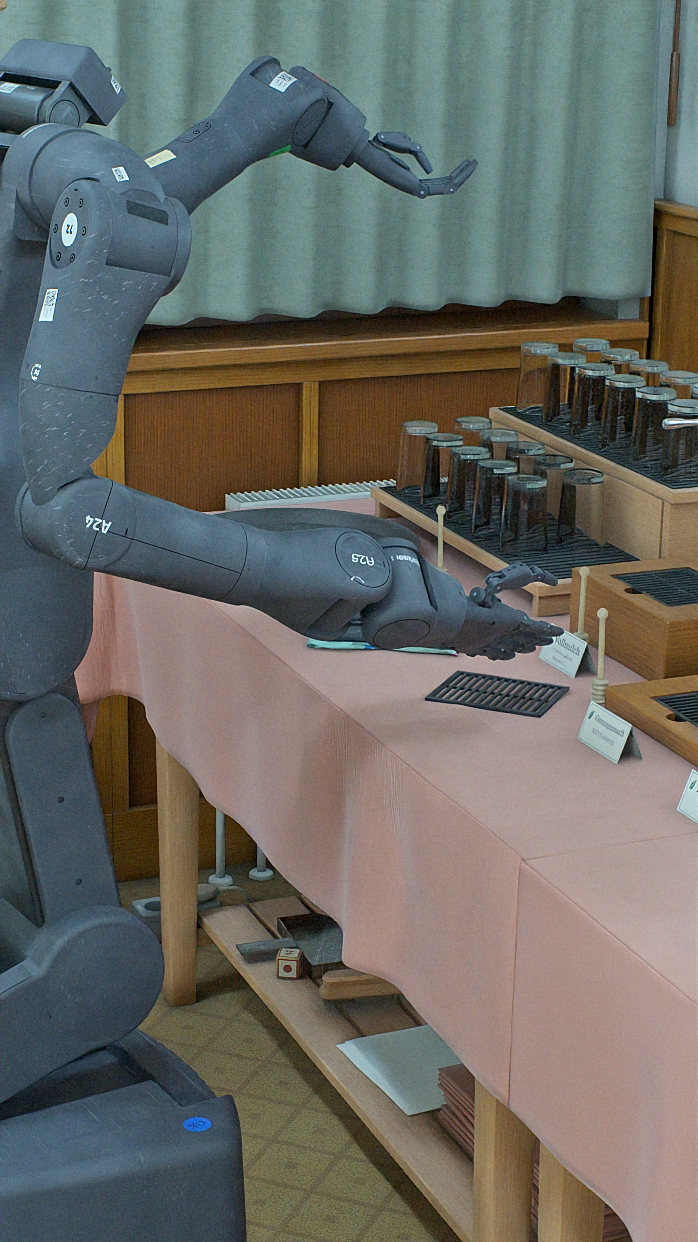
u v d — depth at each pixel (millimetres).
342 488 3888
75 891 2512
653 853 2254
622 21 3841
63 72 2278
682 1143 1982
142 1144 2441
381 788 2538
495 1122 2477
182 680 3157
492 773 2452
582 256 3996
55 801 2469
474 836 2321
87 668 3435
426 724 2591
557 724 2599
